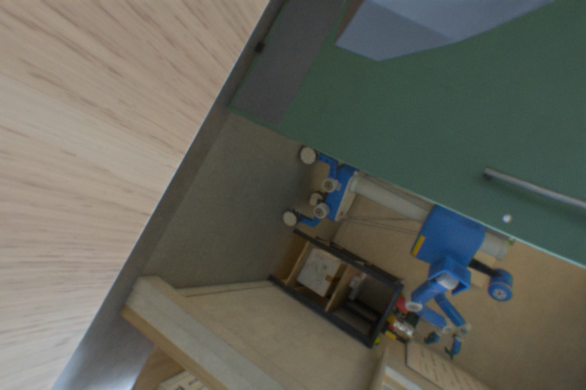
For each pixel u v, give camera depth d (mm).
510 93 1106
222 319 1673
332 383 1621
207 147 1450
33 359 184
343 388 1631
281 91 1362
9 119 126
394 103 1214
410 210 2156
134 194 189
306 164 2451
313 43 1359
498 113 1104
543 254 3561
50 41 126
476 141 1108
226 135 1521
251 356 1273
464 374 3301
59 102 136
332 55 1324
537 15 1131
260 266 2579
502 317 3560
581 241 981
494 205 1057
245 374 1229
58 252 166
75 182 157
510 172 1062
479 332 3593
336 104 1280
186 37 172
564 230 995
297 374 1524
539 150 1051
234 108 1415
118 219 187
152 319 1398
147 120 174
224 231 1886
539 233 1010
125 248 202
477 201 1073
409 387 2248
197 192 1528
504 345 3514
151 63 162
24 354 178
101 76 145
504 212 1046
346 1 1351
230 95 1428
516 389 3436
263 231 2336
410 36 56
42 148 139
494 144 1090
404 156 1168
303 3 1409
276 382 1191
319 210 2348
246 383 1233
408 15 50
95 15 134
